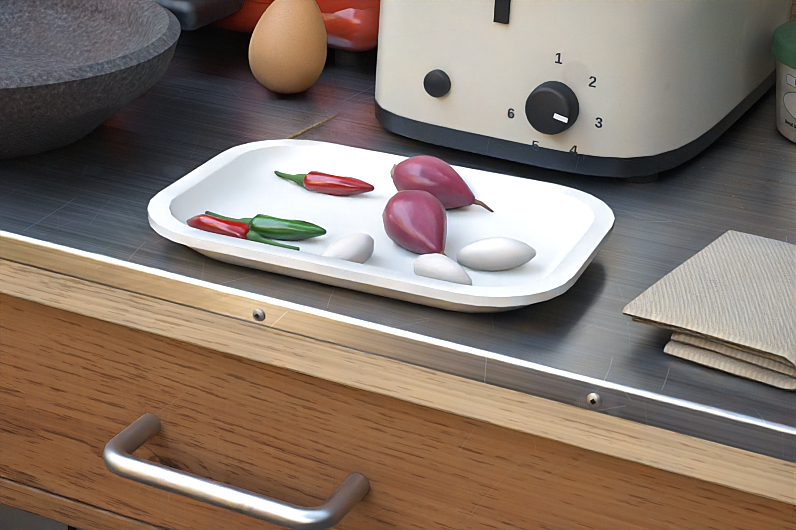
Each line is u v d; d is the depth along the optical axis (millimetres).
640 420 559
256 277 628
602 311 613
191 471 677
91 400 688
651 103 720
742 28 782
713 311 583
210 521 683
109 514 713
